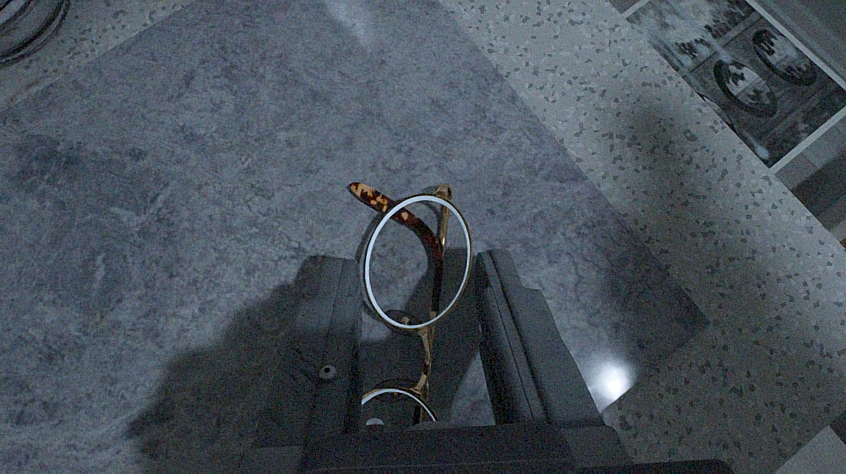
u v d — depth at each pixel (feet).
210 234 0.541
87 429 0.492
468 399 0.493
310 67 0.593
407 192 0.550
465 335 0.509
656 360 0.500
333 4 0.615
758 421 0.494
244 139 0.570
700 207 0.552
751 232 0.544
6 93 0.604
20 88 0.605
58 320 0.520
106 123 0.578
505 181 0.551
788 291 0.527
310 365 0.310
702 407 0.499
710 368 0.508
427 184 0.552
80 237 0.543
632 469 0.207
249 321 0.517
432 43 0.598
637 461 0.487
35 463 0.485
